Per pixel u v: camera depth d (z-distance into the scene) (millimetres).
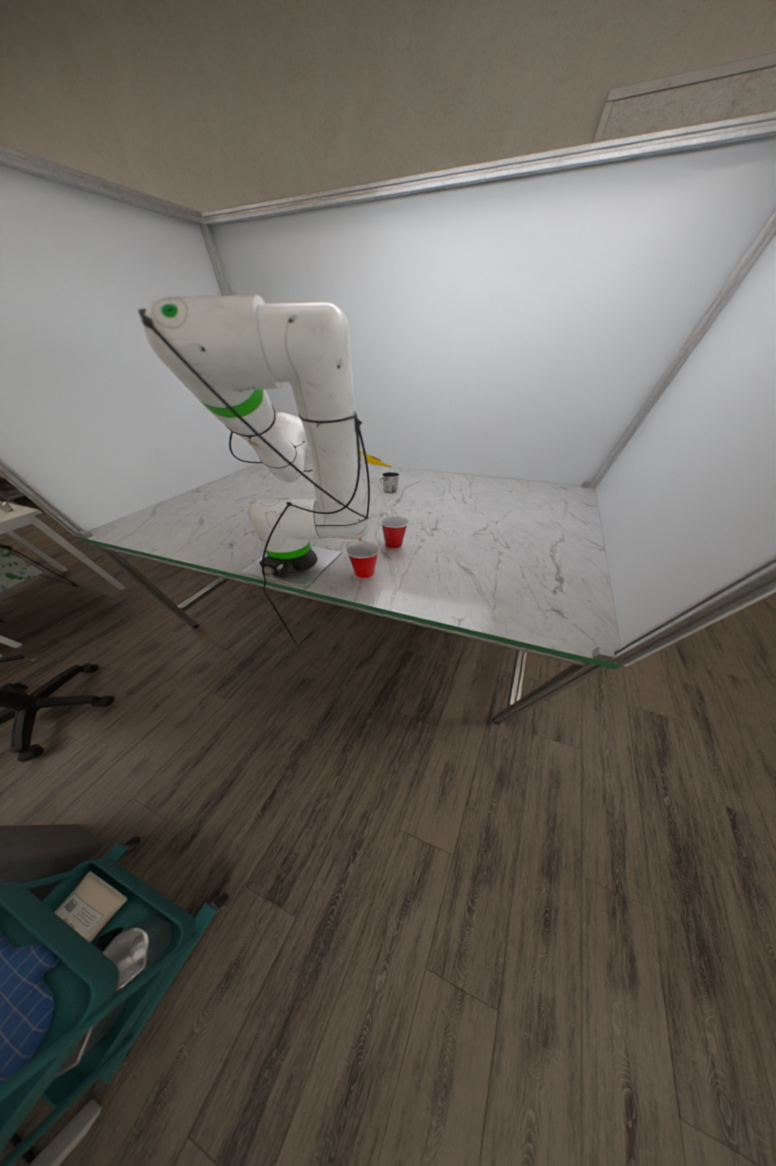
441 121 1115
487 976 774
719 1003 737
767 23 829
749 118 647
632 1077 665
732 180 719
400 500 1309
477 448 1427
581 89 983
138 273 994
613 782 1106
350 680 1459
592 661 656
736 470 542
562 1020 722
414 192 882
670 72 918
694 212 768
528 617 746
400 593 825
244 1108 645
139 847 985
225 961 800
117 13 1170
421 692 1403
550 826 1010
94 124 1432
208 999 754
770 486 458
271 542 792
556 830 1001
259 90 1198
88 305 920
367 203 934
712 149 698
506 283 972
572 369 1088
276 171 1352
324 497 672
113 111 1378
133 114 1364
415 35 1006
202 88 1242
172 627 1754
